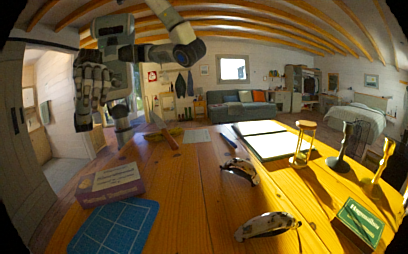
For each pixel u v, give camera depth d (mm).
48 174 974
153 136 469
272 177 246
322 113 3829
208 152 384
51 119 1330
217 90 3732
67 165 1364
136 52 551
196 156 365
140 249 106
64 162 1431
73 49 1056
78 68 157
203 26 2575
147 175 281
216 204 197
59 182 927
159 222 160
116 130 622
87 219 125
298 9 1146
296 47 3155
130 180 202
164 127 498
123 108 625
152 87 3640
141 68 3403
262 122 596
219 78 3815
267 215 121
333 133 2016
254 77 3942
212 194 222
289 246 97
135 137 540
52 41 580
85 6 582
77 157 1638
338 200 131
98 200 163
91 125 427
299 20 1430
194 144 444
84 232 97
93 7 644
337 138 1768
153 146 442
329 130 2203
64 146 1531
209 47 3508
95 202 159
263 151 341
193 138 494
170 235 138
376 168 585
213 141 459
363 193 105
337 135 1889
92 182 179
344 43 1608
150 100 3745
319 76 3882
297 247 91
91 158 1637
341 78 2822
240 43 3558
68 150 1568
